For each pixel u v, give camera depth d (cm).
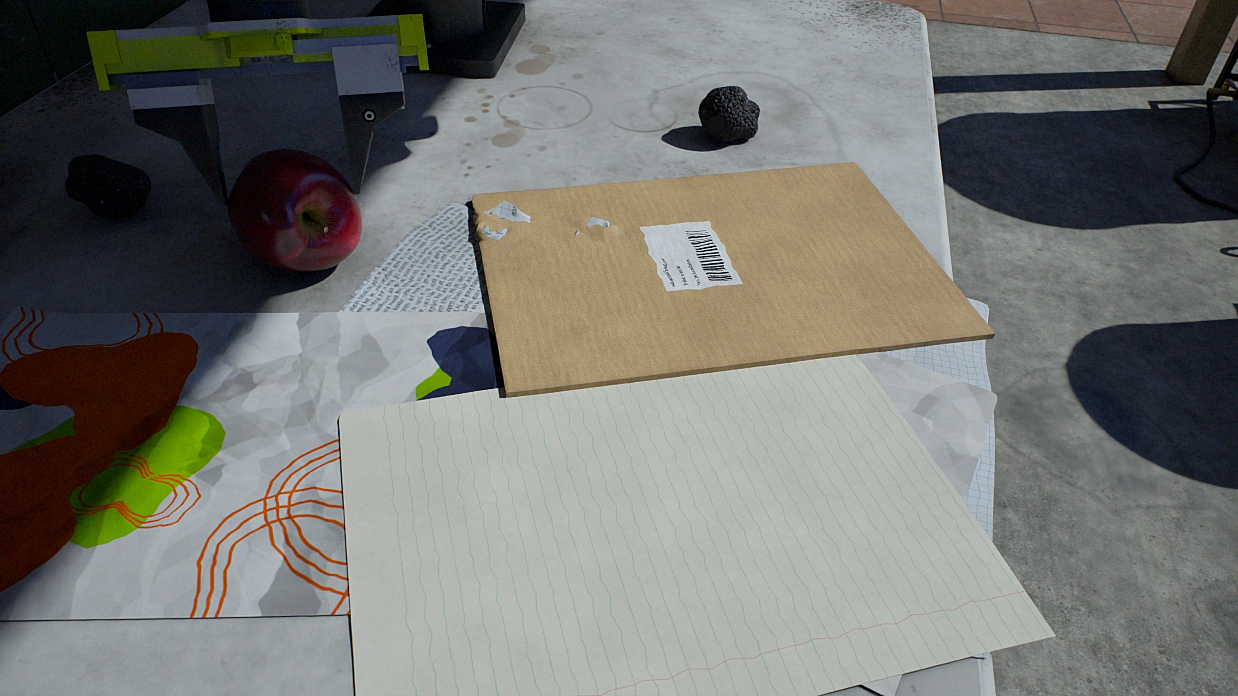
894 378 51.8
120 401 48.7
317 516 43.3
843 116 76.9
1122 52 283.0
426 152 70.2
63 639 38.1
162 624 38.8
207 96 54.1
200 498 43.9
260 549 41.7
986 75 266.8
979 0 314.0
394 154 69.8
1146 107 253.8
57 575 40.4
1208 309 183.8
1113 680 121.1
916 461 47.0
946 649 38.8
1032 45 285.1
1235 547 138.5
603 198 65.0
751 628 39.3
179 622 38.9
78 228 61.0
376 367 51.2
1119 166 227.7
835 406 49.8
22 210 62.4
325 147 70.3
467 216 63.3
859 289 57.6
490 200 64.2
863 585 41.1
